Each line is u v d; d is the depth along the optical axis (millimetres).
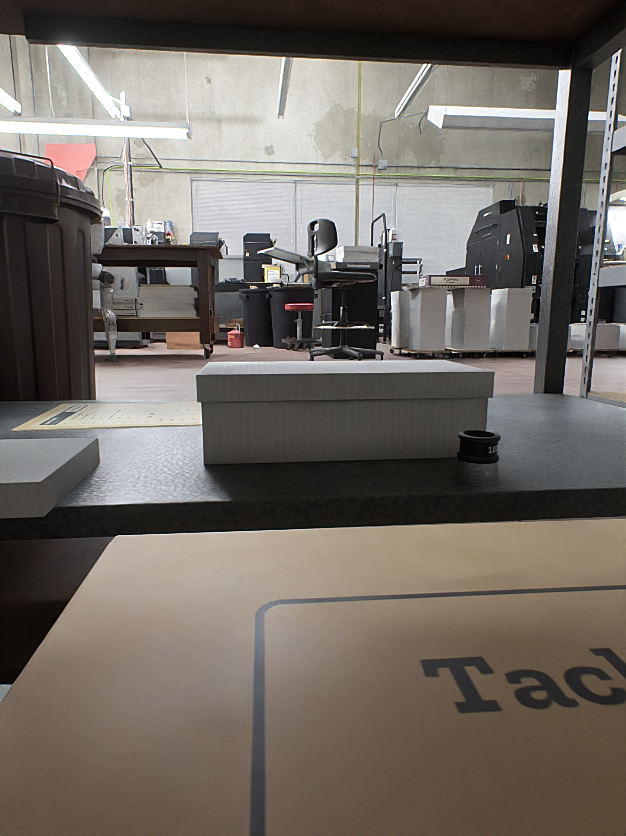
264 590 160
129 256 4371
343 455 596
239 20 939
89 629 140
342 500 478
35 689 118
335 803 90
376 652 131
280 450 587
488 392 596
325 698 115
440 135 9430
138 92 8817
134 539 197
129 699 115
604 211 1733
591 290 1805
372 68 9116
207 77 8881
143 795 92
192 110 8949
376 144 9348
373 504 482
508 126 6324
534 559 181
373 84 9164
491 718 109
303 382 572
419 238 9749
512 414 882
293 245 9542
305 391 574
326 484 513
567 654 130
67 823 87
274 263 9567
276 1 882
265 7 899
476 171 9608
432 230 9745
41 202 1182
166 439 701
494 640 136
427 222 9711
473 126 6289
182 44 952
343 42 979
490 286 7213
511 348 4700
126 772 97
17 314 1218
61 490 468
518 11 912
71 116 8693
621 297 6468
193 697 115
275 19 935
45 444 547
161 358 4663
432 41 994
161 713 111
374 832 85
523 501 497
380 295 7570
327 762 99
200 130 9018
